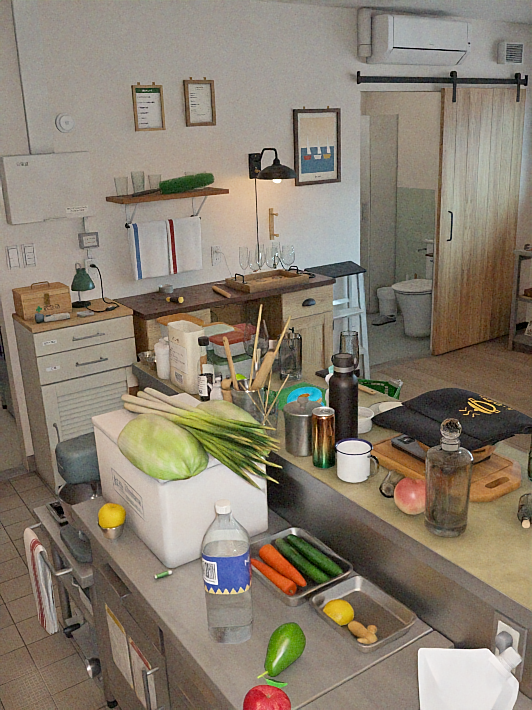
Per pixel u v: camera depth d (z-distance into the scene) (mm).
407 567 1478
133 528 1824
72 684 2379
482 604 1311
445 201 5163
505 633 1256
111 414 1943
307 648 1402
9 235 3524
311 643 1416
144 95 3730
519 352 5562
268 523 1853
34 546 2248
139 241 3867
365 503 1550
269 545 1684
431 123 6092
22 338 3543
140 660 1836
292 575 1592
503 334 5960
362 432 1894
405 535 1431
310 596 1536
